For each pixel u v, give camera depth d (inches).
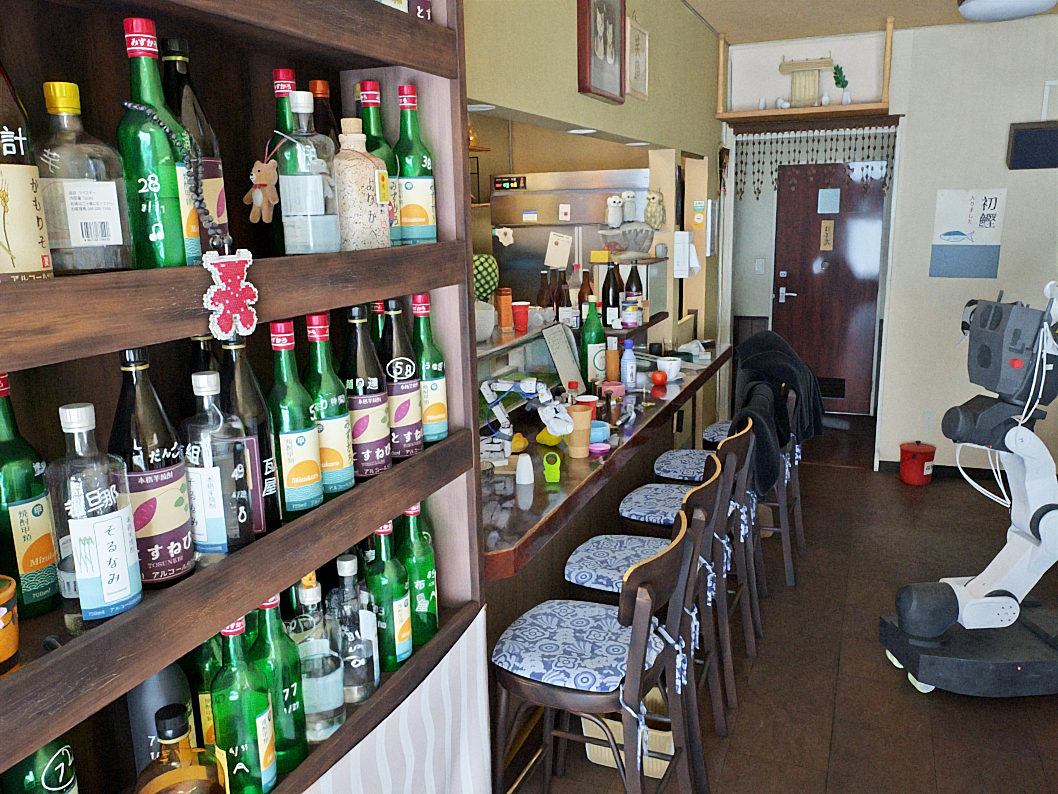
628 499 124.37
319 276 46.61
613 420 123.34
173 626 38.28
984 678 116.30
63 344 32.28
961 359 207.19
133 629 36.20
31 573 38.00
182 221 38.62
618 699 77.37
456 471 63.50
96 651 34.53
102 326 33.83
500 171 248.18
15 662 33.73
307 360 62.01
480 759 69.55
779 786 102.10
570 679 77.72
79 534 35.44
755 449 123.77
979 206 199.07
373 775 54.86
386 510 54.58
